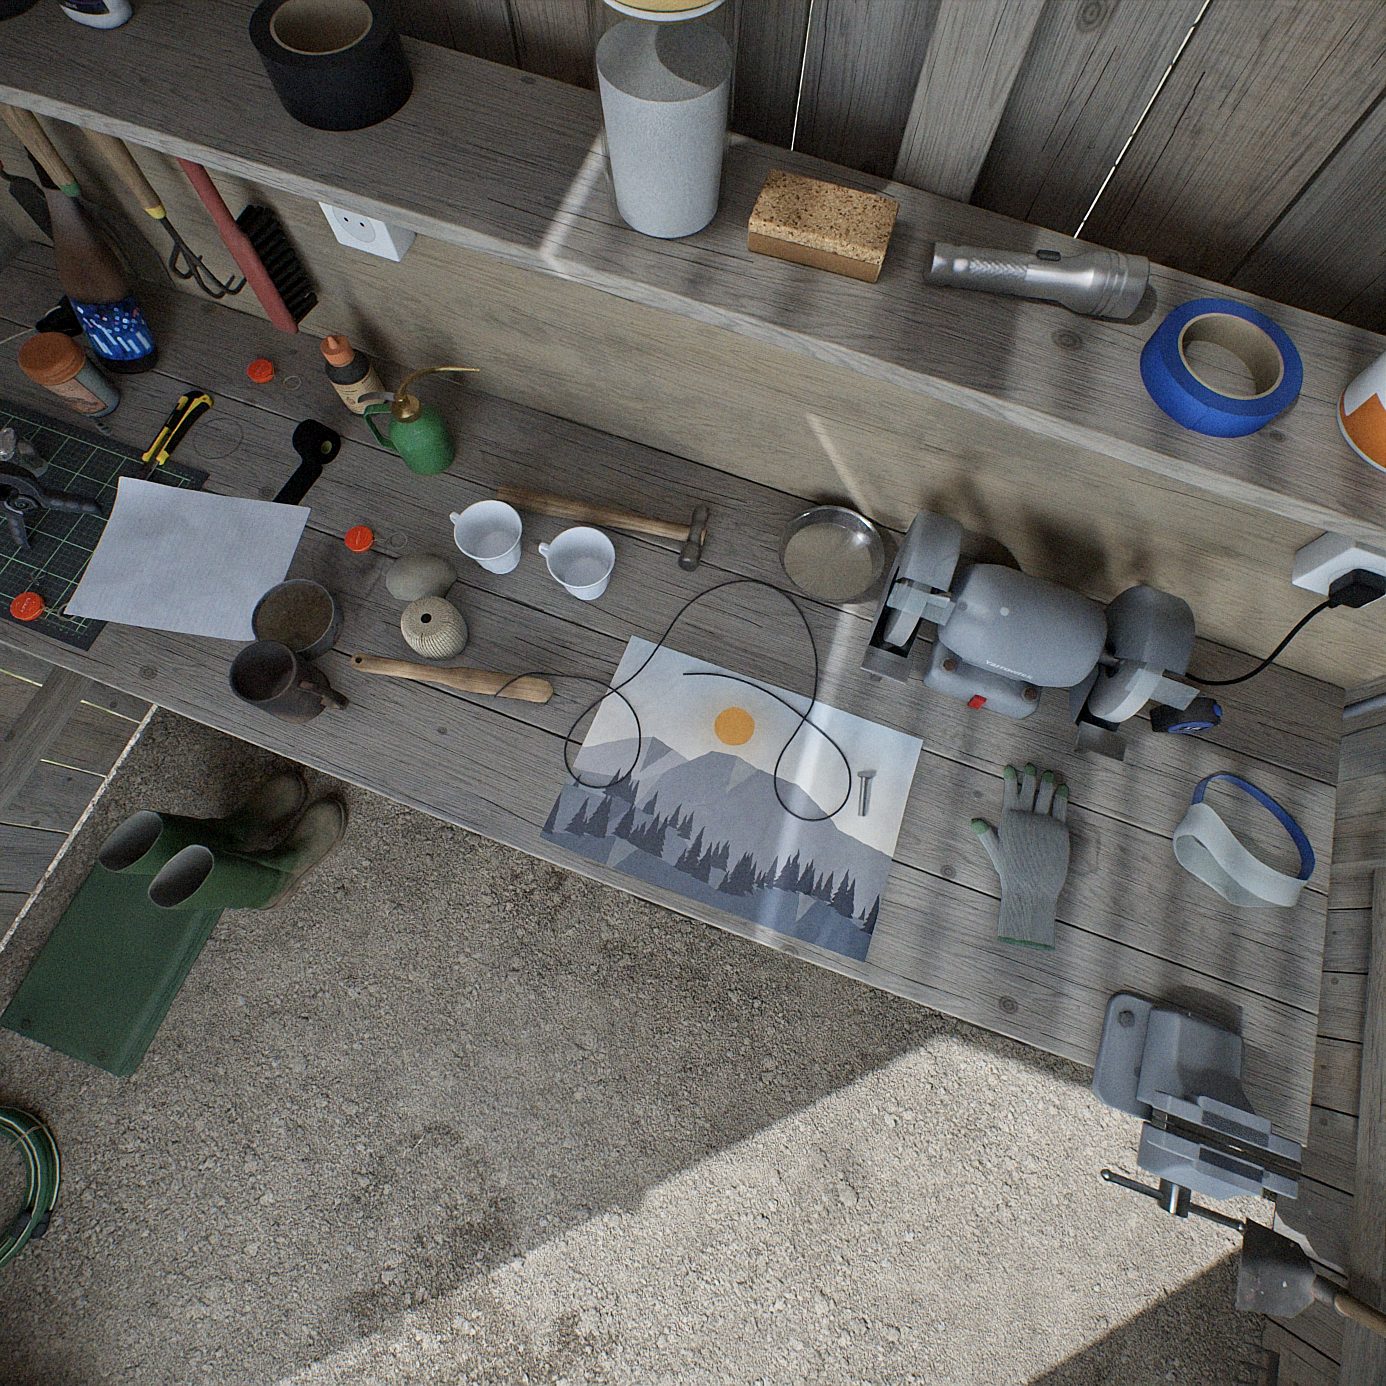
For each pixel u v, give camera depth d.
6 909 1.603
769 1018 1.672
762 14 0.608
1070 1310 1.517
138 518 1.027
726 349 0.873
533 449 1.100
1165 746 0.999
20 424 1.068
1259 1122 0.741
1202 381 0.536
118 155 0.821
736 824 0.936
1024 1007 0.883
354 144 0.605
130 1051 1.555
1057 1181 1.593
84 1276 1.447
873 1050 1.661
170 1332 1.426
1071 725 1.002
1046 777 0.959
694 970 1.697
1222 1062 0.805
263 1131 1.546
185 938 1.622
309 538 1.035
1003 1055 1.671
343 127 0.606
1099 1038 0.875
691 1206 1.544
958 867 0.933
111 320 1.017
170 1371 1.406
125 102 0.609
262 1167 1.525
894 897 0.917
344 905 1.702
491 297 0.930
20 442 1.018
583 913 1.725
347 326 1.096
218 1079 1.573
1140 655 0.814
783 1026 1.668
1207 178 0.603
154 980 1.598
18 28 0.633
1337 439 0.557
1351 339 0.590
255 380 1.110
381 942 1.681
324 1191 1.517
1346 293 0.645
